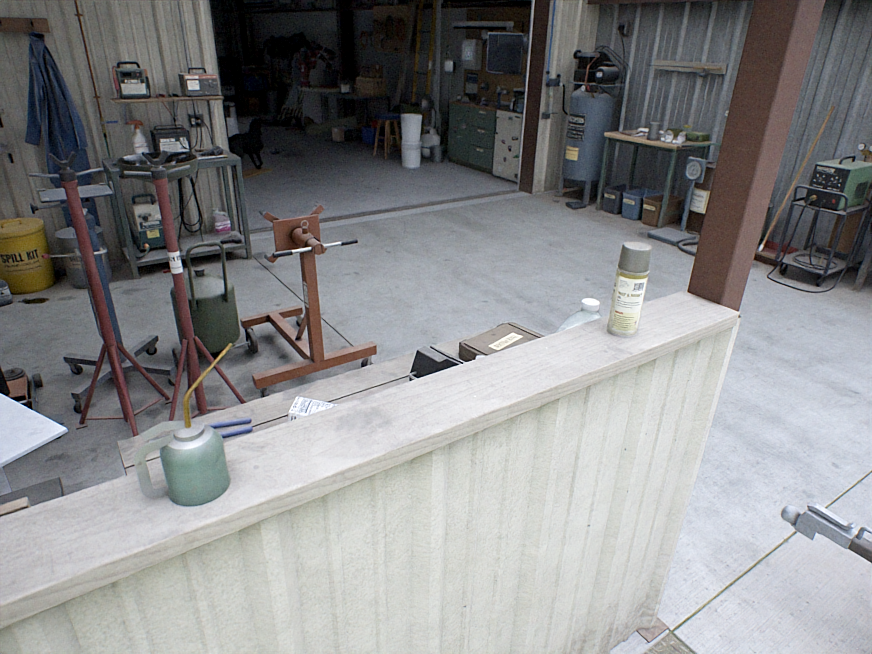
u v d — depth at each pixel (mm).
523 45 7901
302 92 12105
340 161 8982
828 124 5225
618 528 1561
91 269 2571
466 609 1316
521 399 1064
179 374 2816
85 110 4475
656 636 1975
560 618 1622
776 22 1209
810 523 2099
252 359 3572
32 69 4141
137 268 4623
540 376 1132
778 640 1980
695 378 1529
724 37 5790
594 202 7129
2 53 4092
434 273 4912
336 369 3490
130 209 4777
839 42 5015
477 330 3990
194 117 4847
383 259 5184
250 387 3294
